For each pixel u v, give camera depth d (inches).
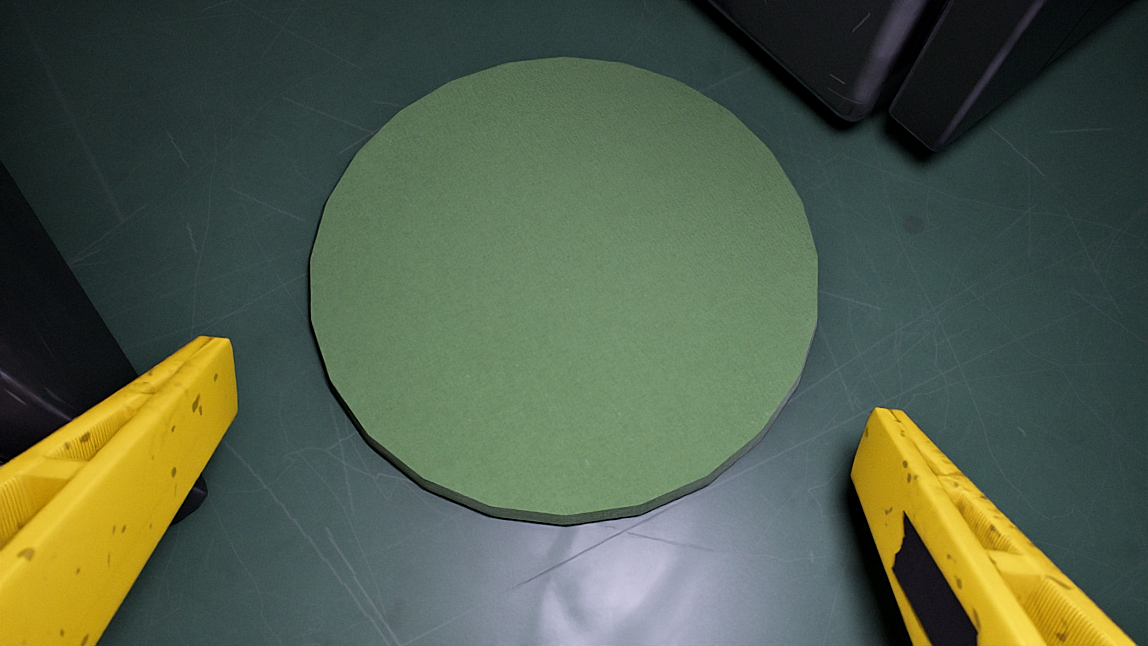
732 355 5.60
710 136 6.32
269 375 5.77
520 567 5.27
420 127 6.32
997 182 6.46
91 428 3.36
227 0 7.12
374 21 7.05
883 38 5.03
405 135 6.29
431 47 6.94
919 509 3.69
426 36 6.99
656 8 7.14
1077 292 6.09
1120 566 5.31
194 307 5.97
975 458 5.58
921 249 6.22
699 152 6.26
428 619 5.14
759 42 6.00
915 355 5.88
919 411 5.71
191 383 3.77
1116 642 2.91
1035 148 6.60
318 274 5.81
